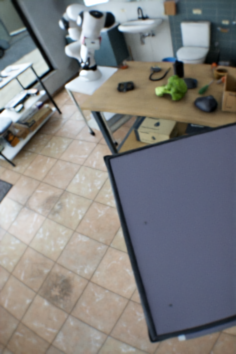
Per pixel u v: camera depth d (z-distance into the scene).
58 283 1.401
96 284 1.346
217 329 0.361
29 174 2.161
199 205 0.477
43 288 1.396
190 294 0.364
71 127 2.463
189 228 0.451
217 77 1.084
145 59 3.034
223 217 0.444
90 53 0.890
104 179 1.880
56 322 1.213
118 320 1.157
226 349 0.867
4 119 2.129
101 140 2.192
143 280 0.406
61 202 1.842
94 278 1.375
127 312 1.180
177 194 0.508
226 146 0.555
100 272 1.394
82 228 1.642
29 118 2.431
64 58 2.959
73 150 2.206
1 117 2.190
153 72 1.259
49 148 2.331
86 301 1.280
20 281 1.463
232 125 0.593
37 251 1.603
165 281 0.394
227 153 0.541
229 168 0.513
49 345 1.103
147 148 0.619
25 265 1.544
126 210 0.517
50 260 1.530
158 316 0.352
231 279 0.359
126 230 0.481
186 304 0.354
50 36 2.533
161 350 0.969
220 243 0.411
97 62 2.982
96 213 1.695
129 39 2.774
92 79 1.579
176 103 1.033
